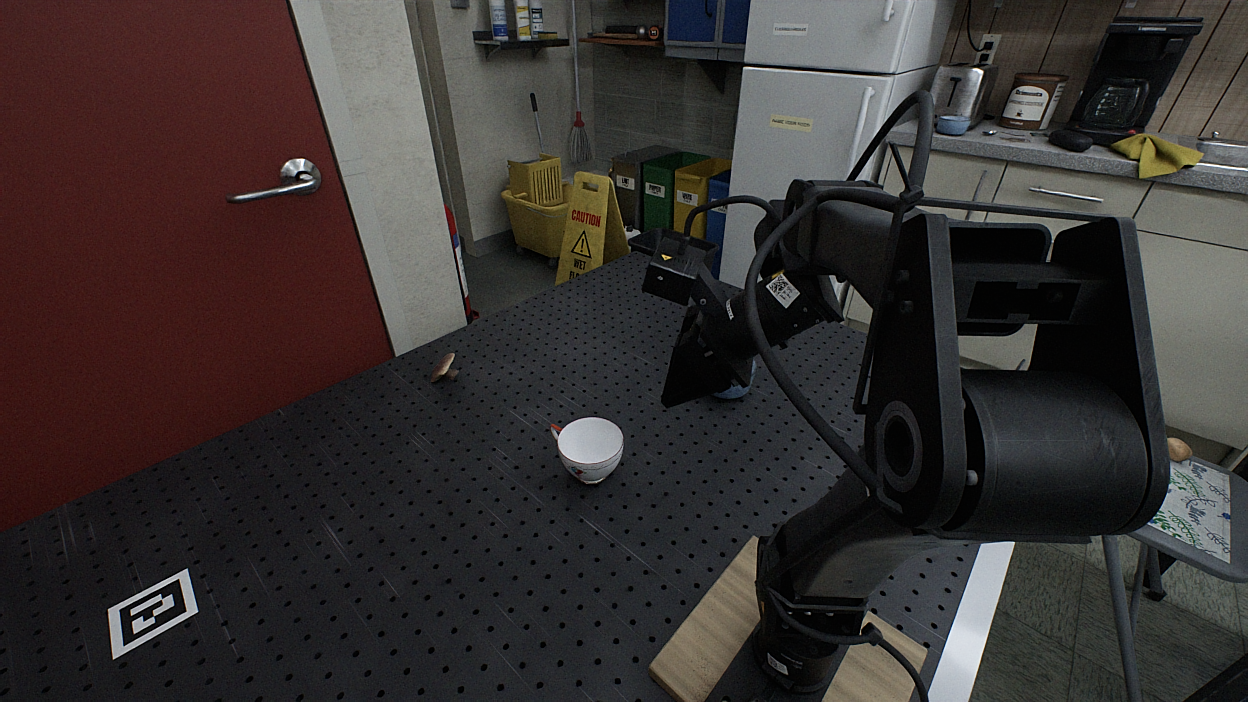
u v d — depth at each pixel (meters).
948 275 0.189
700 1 2.303
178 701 0.462
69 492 0.831
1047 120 1.762
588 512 0.636
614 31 2.855
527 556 0.584
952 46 2.025
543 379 0.863
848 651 0.482
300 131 0.893
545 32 2.696
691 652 0.481
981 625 0.524
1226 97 1.632
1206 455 1.646
